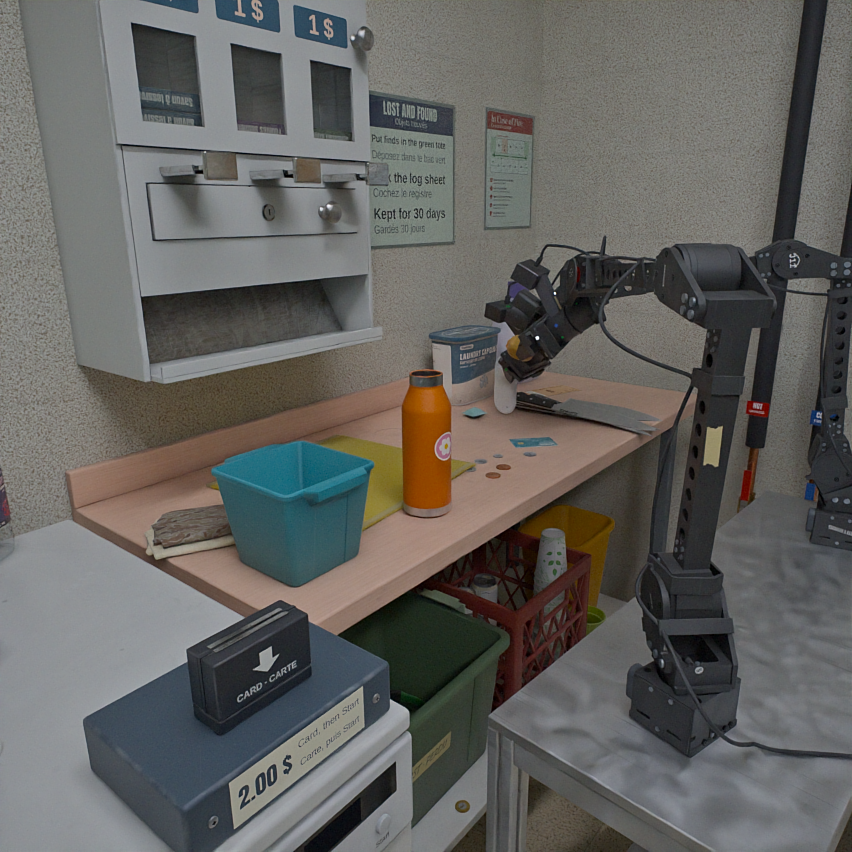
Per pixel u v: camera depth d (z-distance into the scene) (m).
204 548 0.942
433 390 0.998
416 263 1.635
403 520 1.037
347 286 1.278
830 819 0.732
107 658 0.688
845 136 1.497
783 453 1.726
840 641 1.033
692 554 0.823
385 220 1.526
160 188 0.909
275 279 1.082
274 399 1.379
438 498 1.036
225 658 0.505
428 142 1.588
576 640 1.675
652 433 1.494
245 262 1.034
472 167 1.733
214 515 1.018
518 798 0.917
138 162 0.885
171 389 1.200
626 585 2.097
